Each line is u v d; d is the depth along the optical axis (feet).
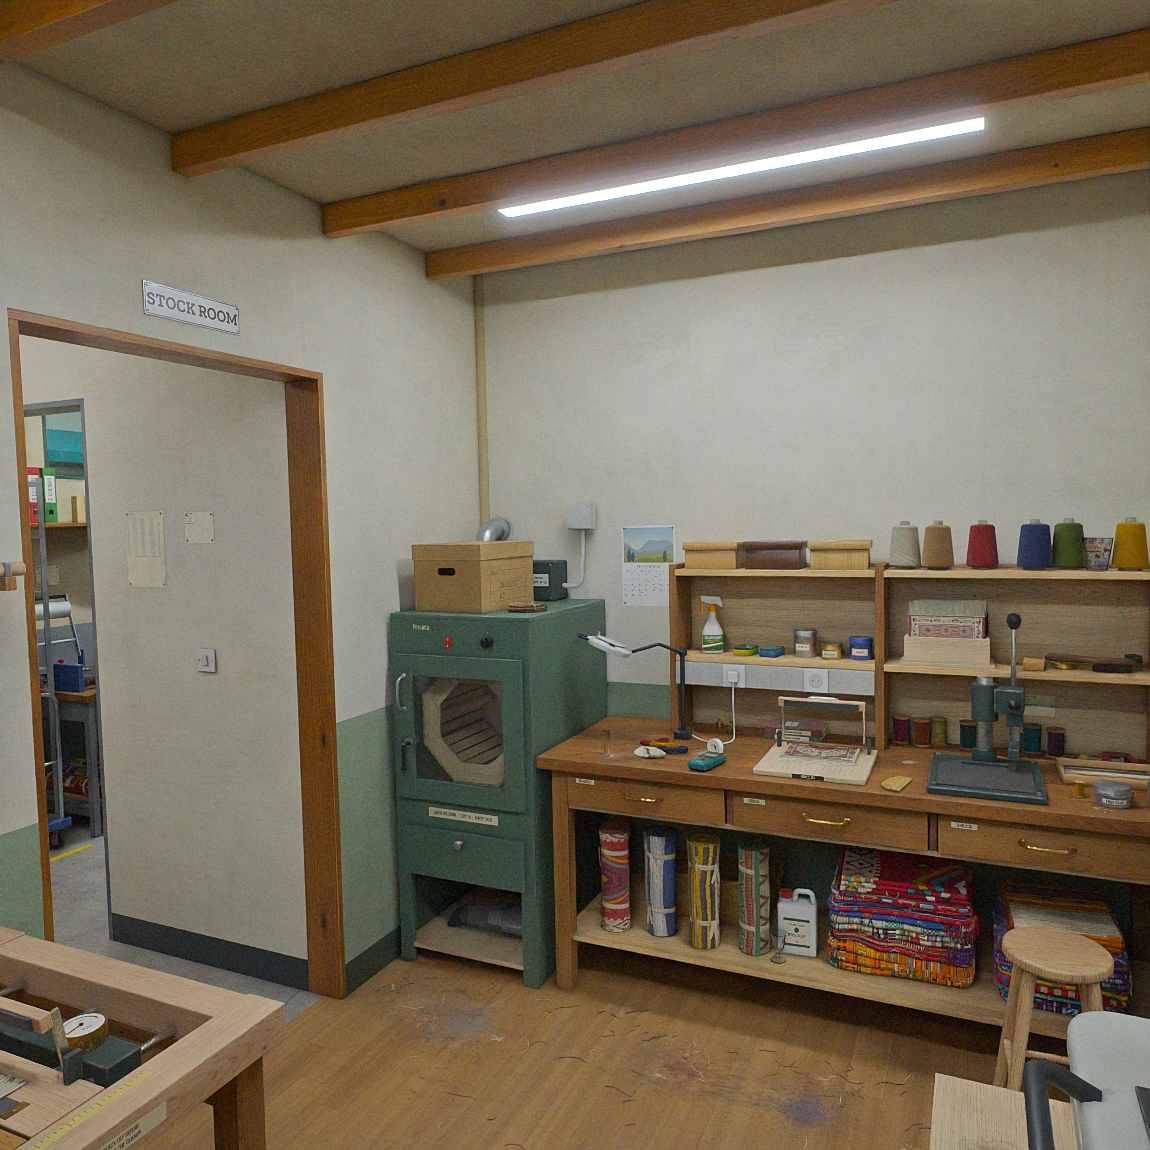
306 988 10.522
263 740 10.555
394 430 11.156
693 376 11.589
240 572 10.536
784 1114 8.200
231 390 10.408
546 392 12.497
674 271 11.605
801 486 11.099
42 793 6.994
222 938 11.056
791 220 9.777
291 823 10.454
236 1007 5.430
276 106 7.515
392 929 11.188
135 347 7.913
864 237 10.600
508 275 12.629
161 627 11.154
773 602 11.223
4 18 5.862
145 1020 5.630
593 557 12.358
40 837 6.982
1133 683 9.046
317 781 10.245
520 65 6.544
